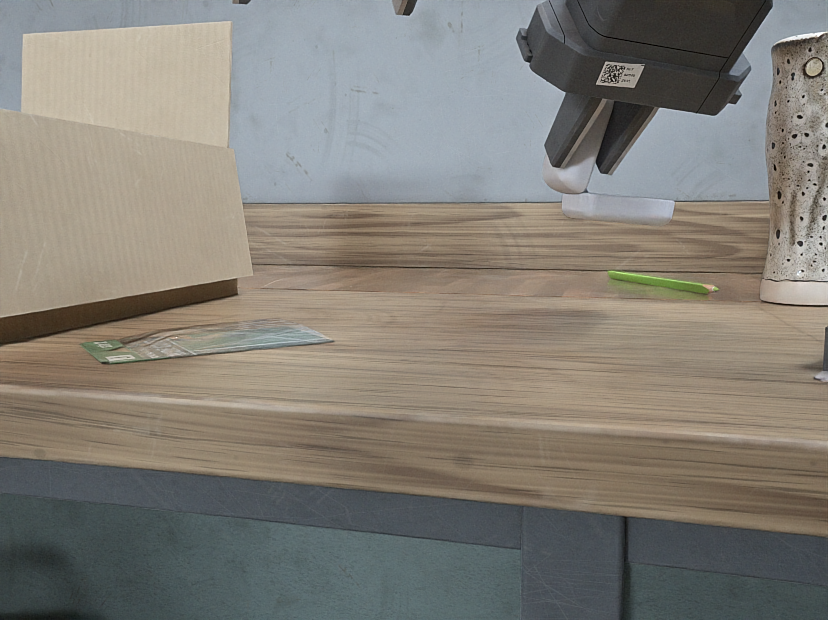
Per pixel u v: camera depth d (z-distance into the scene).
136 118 0.655
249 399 0.279
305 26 0.967
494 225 0.926
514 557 0.988
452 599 1.017
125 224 0.482
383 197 0.966
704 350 0.379
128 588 1.150
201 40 0.639
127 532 1.139
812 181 0.547
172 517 1.116
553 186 0.485
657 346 0.390
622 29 0.368
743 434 0.236
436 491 0.261
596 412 0.261
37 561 1.188
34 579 1.193
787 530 0.234
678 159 0.871
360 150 0.966
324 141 0.977
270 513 0.341
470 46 0.916
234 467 0.281
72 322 0.453
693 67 0.391
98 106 0.664
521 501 0.254
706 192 0.867
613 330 0.443
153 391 0.292
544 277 0.802
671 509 0.241
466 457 0.257
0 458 0.376
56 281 0.419
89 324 0.468
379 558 1.038
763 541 0.288
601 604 0.302
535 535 0.306
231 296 0.626
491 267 0.933
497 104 0.916
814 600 0.900
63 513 1.165
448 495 0.261
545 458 0.250
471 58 0.918
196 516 1.106
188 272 0.545
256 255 1.013
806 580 0.286
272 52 0.982
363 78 0.955
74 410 0.296
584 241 0.901
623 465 0.244
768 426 0.244
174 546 1.121
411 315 0.509
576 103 0.425
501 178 0.925
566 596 0.305
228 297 0.619
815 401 0.277
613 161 0.452
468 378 0.314
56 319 0.440
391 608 1.042
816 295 0.552
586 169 0.453
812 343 0.399
